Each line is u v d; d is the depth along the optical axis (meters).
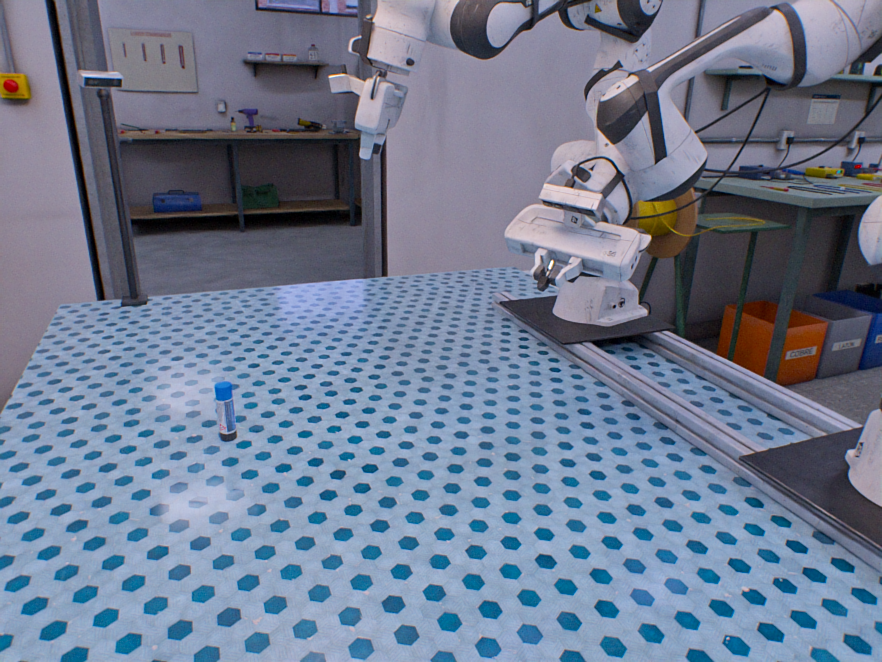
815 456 0.890
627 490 0.881
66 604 0.662
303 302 1.646
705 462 0.954
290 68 6.282
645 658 0.615
